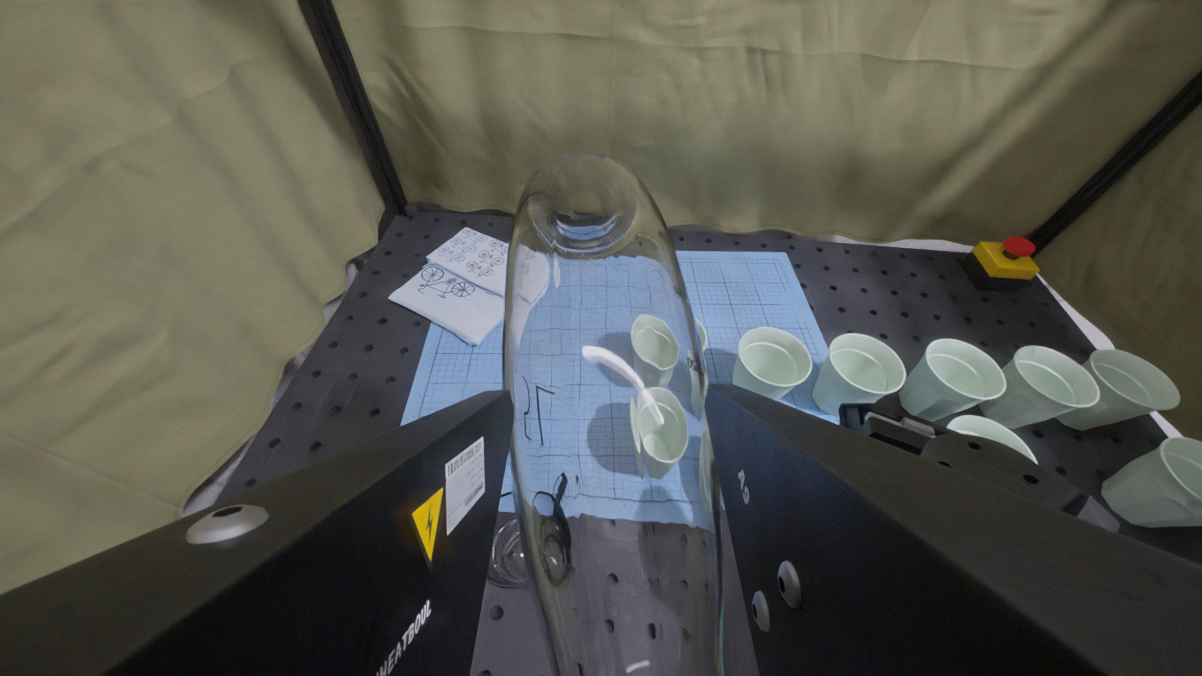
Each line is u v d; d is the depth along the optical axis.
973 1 0.532
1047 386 0.556
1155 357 0.603
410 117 0.700
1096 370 0.566
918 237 0.816
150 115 0.384
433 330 0.633
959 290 0.735
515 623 0.414
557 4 0.567
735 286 0.717
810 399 0.584
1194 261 0.579
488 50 0.608
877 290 0.728
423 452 0.064
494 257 0.717
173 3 0.400
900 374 0.510
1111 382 0.564
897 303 0.710
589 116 0.672
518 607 0.423
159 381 0.413
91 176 0.354
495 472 0.100
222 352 0.478
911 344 0.655
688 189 0.759
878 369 0.543
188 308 0.438
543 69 0.627
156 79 0.394
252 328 0.529
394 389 0.571
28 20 0.307
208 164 0.440
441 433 0.072
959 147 0.662
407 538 0.058
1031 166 0.690
